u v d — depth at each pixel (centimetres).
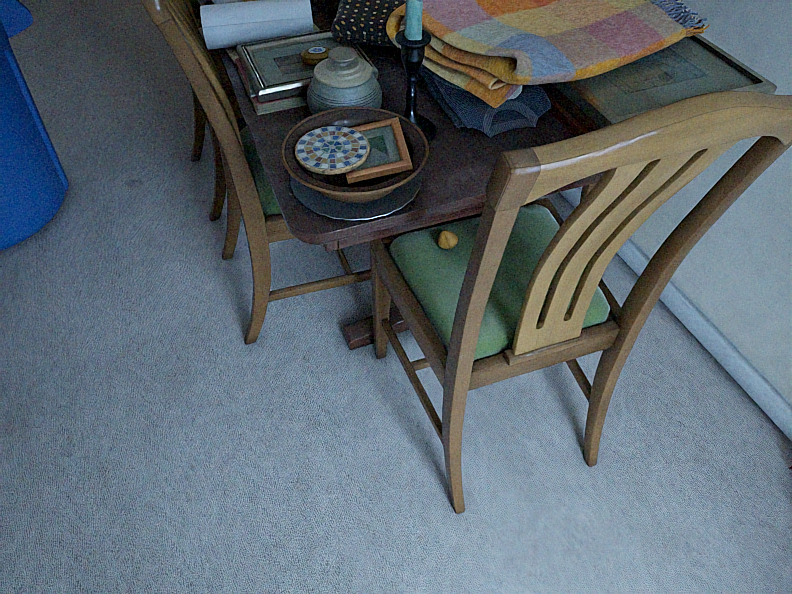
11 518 139.3
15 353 169.7
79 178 220.4
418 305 126.2
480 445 153.4
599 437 145.7
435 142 108.9
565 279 102.9
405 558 135.2
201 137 221.8
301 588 130.7
